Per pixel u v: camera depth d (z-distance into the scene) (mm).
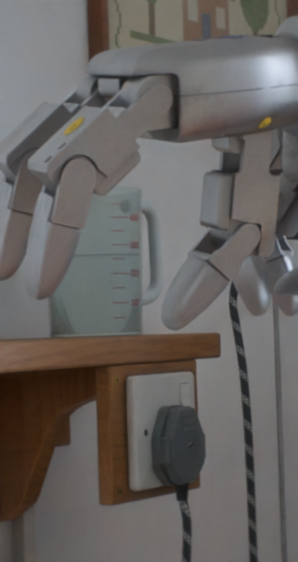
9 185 666
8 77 1334
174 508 1525
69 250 616
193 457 1186
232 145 668
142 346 1185
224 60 627
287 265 859
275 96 645
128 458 1164
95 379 1219
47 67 1381
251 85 634
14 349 1055
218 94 627
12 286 1327
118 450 1155
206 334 1265
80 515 1395
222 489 1603
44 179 619
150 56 625
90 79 678
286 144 794
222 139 673
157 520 1499
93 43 1431
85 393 1224
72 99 688
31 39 1363
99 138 612
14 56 1342
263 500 1673
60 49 1398
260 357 1680
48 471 1358
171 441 1166
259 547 1662
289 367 1734
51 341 1091
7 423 1267
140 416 1164
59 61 1396
